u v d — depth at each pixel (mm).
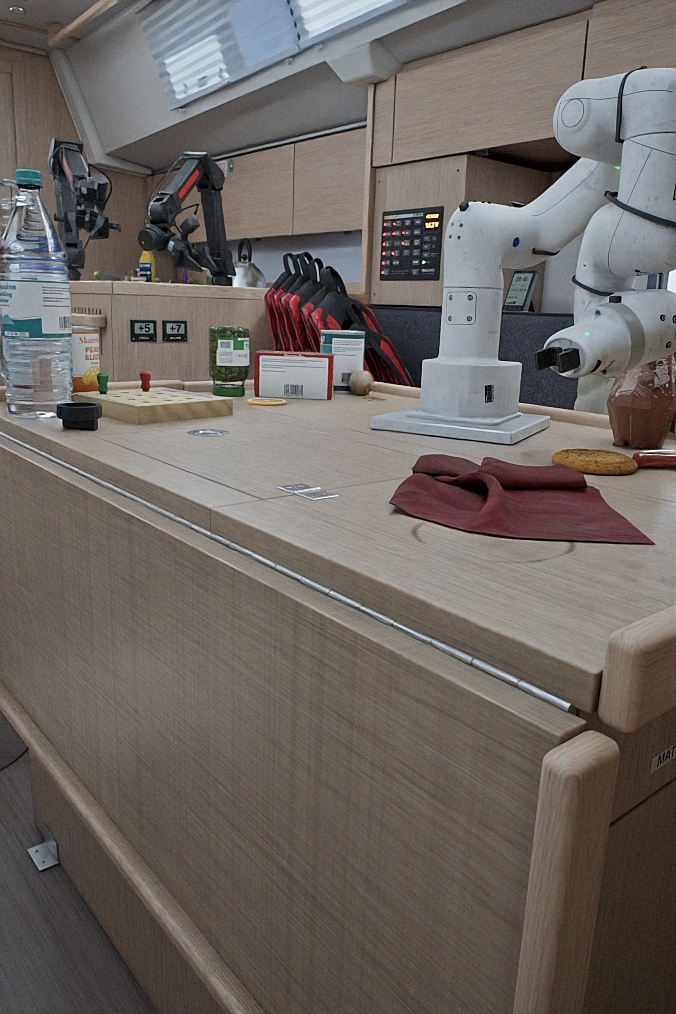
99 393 1116
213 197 2444
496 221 983
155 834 729
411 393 1434
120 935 1038
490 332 1014
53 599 873
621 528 593
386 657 432
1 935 1078
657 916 580
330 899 508
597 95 822
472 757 390
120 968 1033
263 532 557
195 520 634
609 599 446
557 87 1837
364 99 2537
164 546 633
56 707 917
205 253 2336
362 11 2084
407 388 1443
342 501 648
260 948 594
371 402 1335
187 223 2257
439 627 429
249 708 559
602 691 353
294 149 2987
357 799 471
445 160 2153
